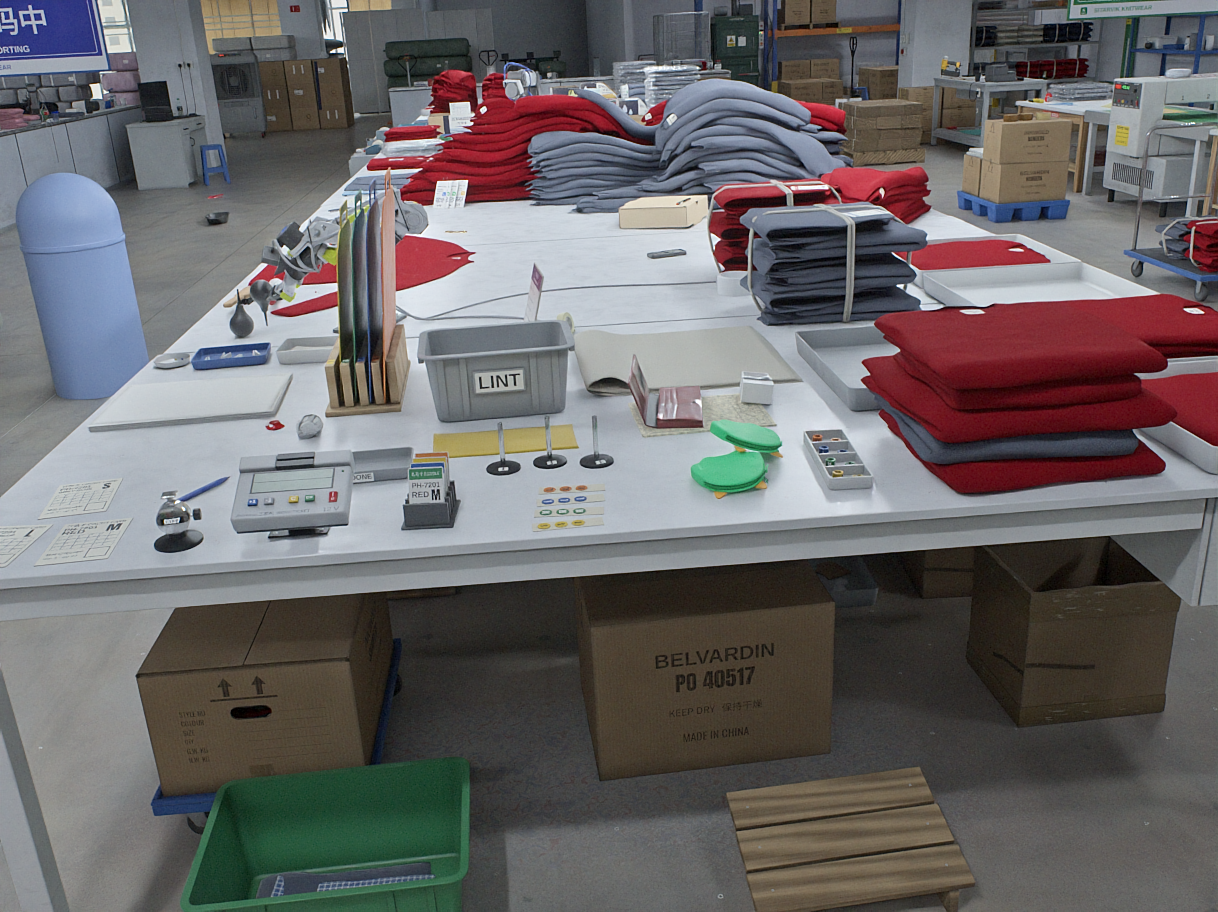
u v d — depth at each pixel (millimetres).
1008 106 18059
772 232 2607
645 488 1786
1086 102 10353
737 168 4261
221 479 1890
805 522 1654
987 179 8759
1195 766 2458
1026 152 8494
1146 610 2533
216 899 2049
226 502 1816
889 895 2050
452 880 1932
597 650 2387
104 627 3289
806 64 22222
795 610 2414
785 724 2516
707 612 2403
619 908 2146
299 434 2081
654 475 1835
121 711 2868
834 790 2240
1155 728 2592
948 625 3067
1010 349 1709
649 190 4355
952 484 1691
